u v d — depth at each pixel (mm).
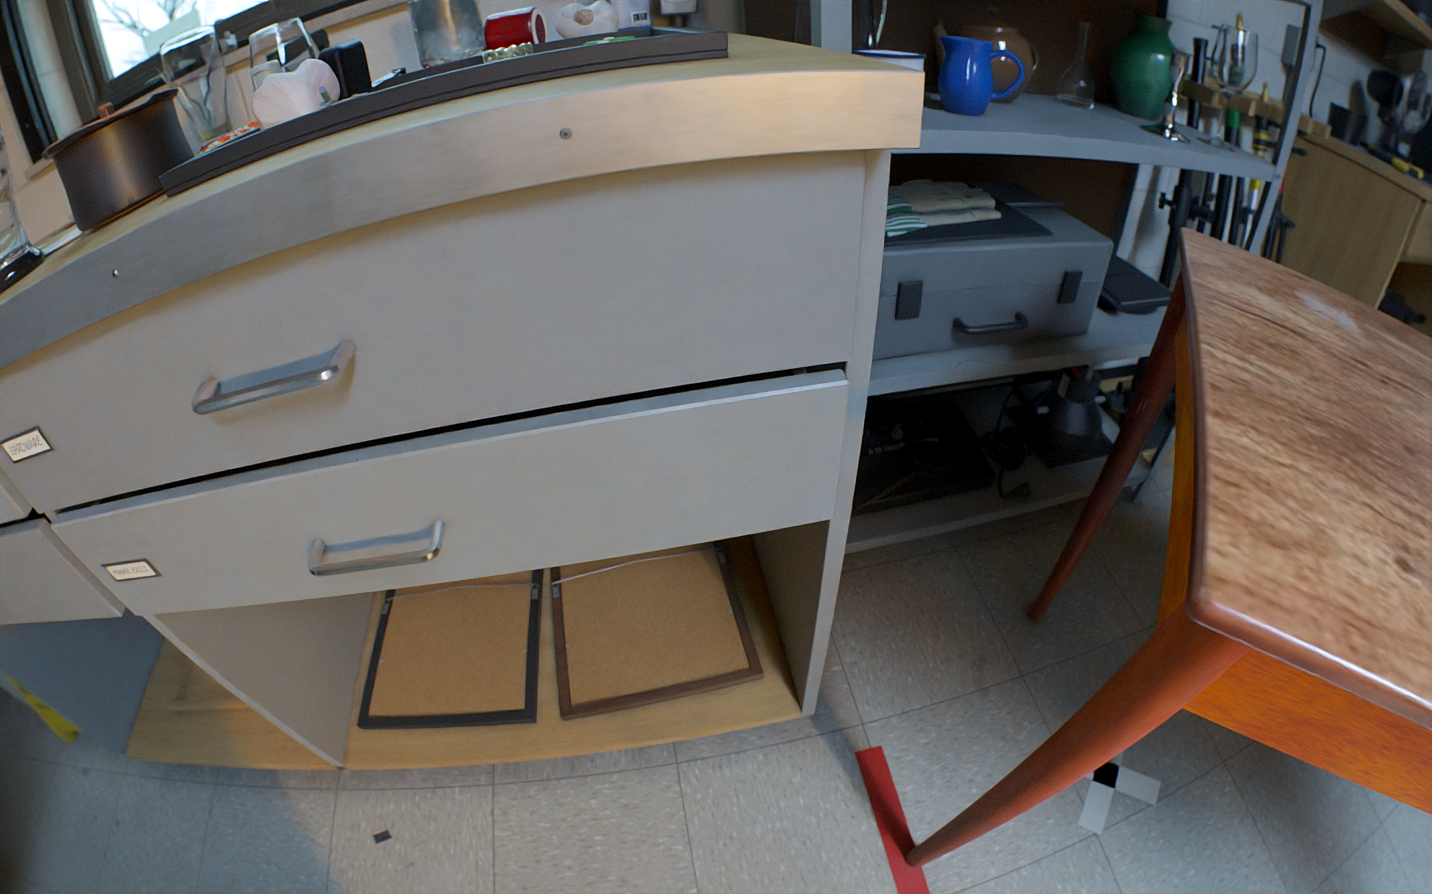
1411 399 276
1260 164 617
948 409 1196
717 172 286
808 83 246
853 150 287
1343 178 802
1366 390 288
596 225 294
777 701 833
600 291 320
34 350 228
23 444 278
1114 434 1188
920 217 773
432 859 726
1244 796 644
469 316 315
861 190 304
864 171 297
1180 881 580
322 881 677
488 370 340
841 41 488
